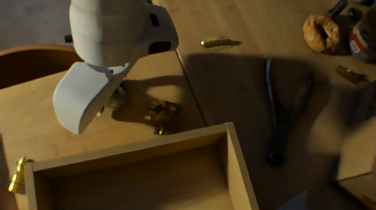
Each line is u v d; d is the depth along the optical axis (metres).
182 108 0.521
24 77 0.728
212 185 0.465
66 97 0.356
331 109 0.568
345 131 0.556
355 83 0.599
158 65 0.543
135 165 0.458
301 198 0.496
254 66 0.573
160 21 0.372
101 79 0.375
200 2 0.608
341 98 0.581
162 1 0.595
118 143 0.484
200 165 0.473
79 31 0.307
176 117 0.511
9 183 0.433
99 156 0.379
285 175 0.507
